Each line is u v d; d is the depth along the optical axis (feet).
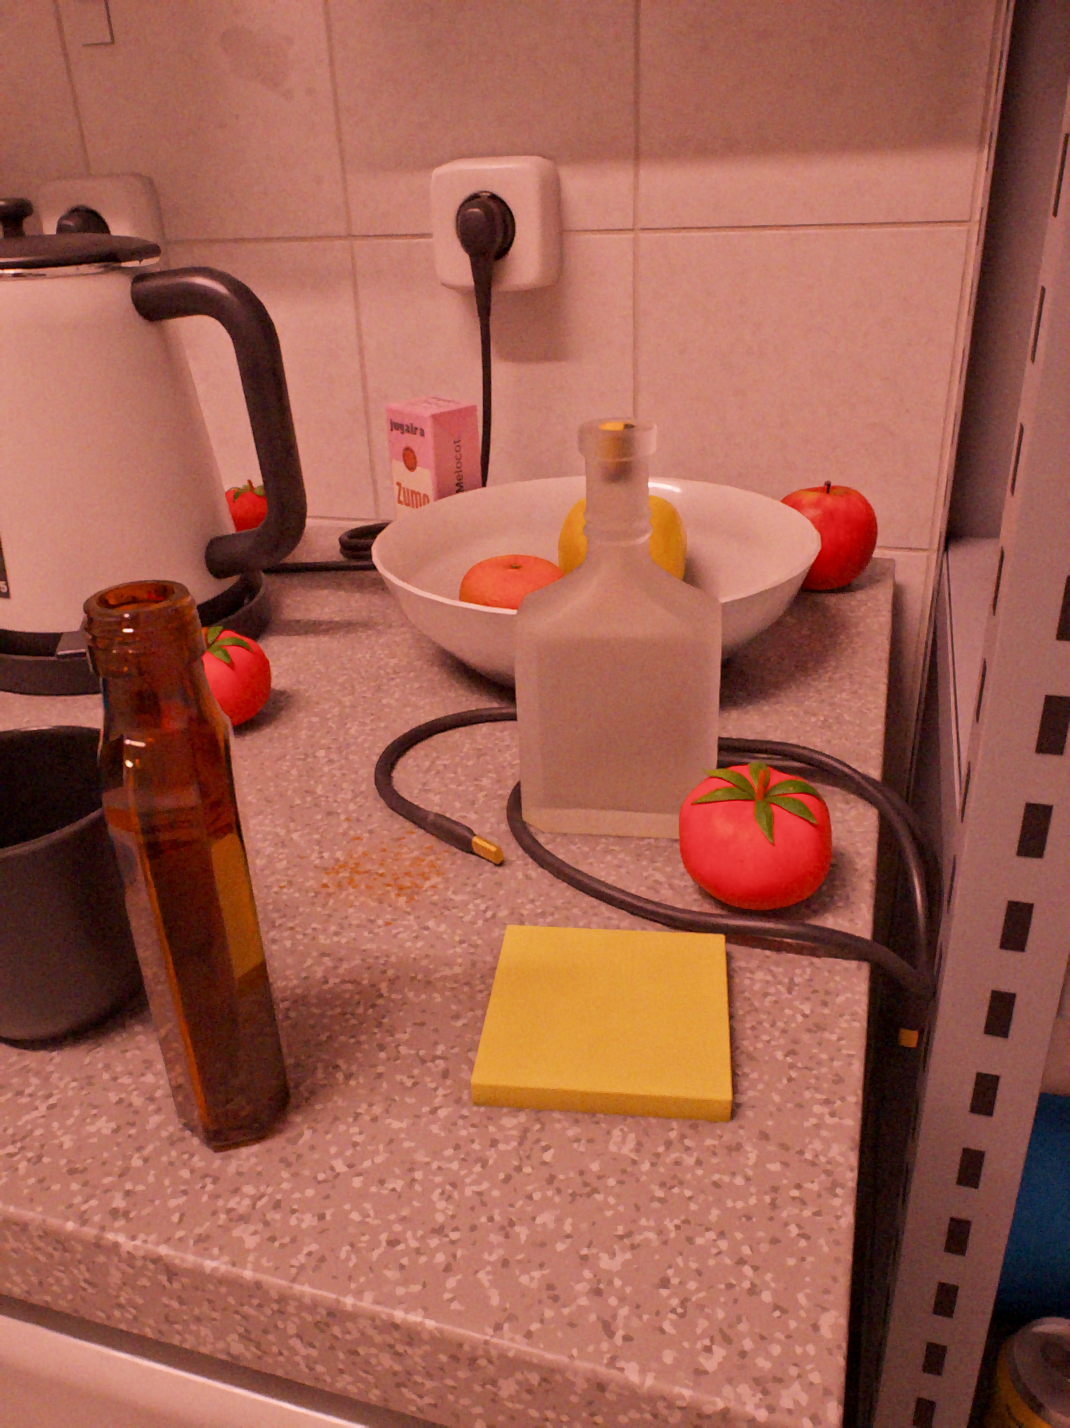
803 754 1.604
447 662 2.066
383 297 2.605
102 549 1.950
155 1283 0.990
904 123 2.151
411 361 2.653
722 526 2.242
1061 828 1.179
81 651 1.845
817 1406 0.830
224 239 2.660
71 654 1.843
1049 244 1.018
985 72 2.079
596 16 2.226
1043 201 2.099
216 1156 1.062
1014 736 1.151
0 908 1.072
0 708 1.969
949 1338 1.554
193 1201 1.017
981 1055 1.334
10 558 1.948
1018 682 1.125
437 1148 1.059
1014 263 2.157
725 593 2.168
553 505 2.351
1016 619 1.099
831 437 2.445
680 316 2.428
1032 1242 2.060
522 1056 1.121
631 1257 0.947
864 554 2.250
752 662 2.010
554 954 1.260
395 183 2.484
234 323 1.855
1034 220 2.117
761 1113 1.081
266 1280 0.944
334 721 1.869
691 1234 0.965
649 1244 0.958
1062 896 1.213
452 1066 1.153
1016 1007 1.290
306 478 2.873
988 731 1.157
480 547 2.288
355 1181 1.029
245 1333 0.982
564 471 2.660
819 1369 0.854
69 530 1.926
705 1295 0.913
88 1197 1.026
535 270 2.361
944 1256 1.490
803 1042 1.163
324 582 2.482
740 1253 0.946
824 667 1.978
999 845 1.209
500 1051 1.128
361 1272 0.945
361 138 2.463
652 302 2.432
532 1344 0.882
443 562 2.216
